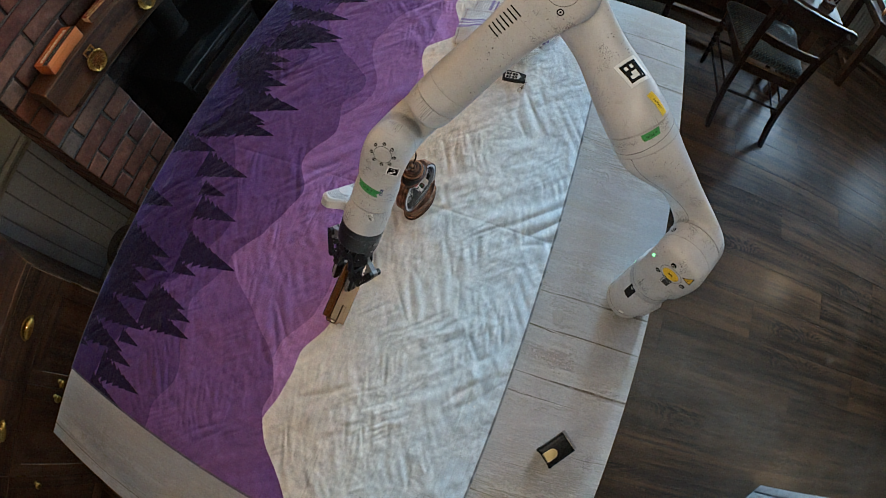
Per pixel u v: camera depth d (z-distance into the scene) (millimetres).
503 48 465
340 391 846
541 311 871
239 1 1599
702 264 549
